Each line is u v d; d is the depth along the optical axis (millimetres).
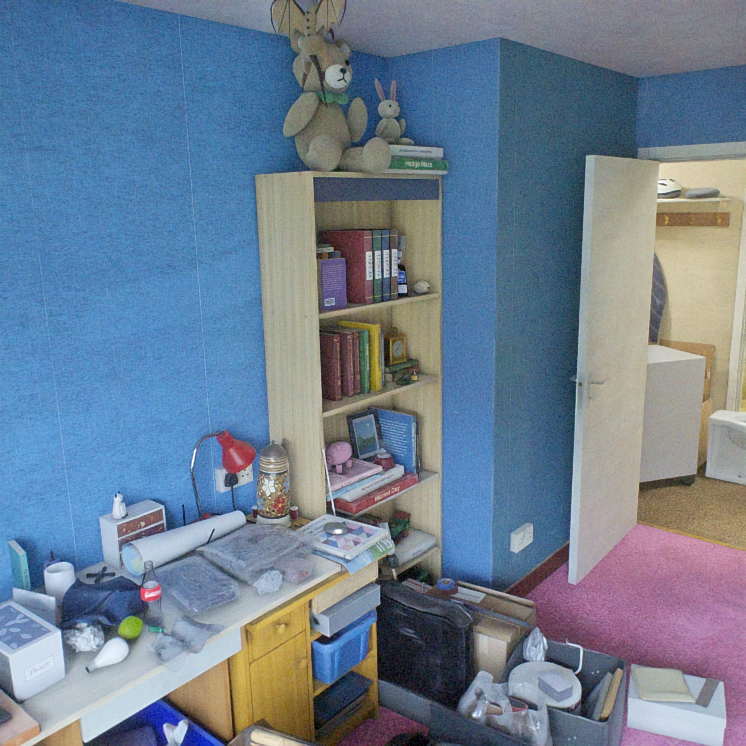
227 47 2423
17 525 2091
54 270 2077
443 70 2871
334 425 3037
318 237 2824
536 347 3224
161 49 2241
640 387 3898
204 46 2356
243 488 2730
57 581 2018
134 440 2347
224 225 2508
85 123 2090
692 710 2468
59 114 2030
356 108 2579
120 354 2270
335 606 2339
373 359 2866
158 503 2449
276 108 2615
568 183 3254
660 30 2647
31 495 2111
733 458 4748
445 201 2978
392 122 2813
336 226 2892
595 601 3375
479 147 2831
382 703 2695
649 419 4475
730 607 3302
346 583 2345
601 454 3557
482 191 2859
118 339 2258
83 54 2060
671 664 2910
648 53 3064
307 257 2468
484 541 3173
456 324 3056
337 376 2734
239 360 2636
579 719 2196
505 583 3291
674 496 4536
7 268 1978
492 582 3196
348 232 2716
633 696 2544
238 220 2551
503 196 2852
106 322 2220
